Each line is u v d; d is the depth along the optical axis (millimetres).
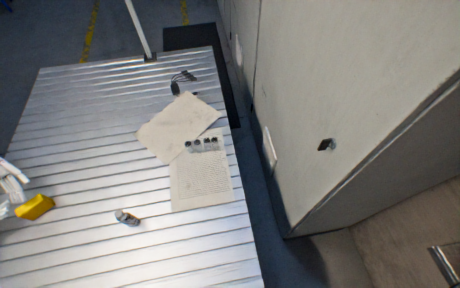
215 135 881
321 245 1341
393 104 354
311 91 622
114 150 859
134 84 1042
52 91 1032
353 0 405
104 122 931
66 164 833
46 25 2630
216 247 673
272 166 1163
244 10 1282
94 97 1006
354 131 461
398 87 340
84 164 831
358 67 419
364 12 384
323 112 575
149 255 667
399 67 333
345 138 496
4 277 657
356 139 459
